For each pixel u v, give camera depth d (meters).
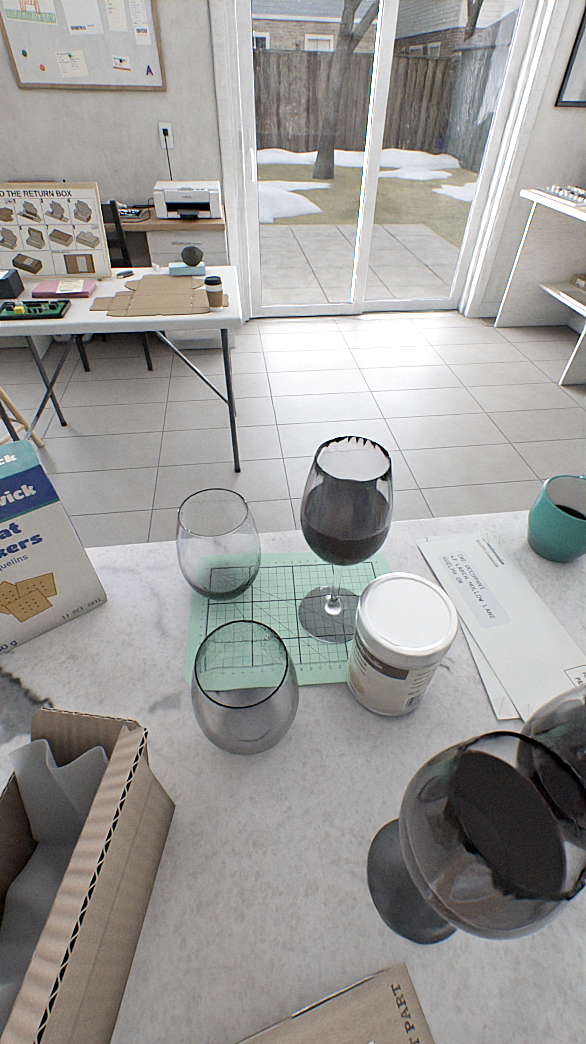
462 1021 0.289
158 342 3.150
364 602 0.375
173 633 0.486
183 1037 0.281
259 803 0.374
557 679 0.452
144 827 0.300
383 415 2.531
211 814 0.368
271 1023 0.287
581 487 0.563
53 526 0.412
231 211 2.886
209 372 2.850
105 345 3.098
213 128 2.600
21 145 2.535
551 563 0.569
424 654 0.342
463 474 2.168
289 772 0.392
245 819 0.366
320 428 2.423
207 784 0.383
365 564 0.558
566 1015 0.292
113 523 1.880
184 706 0.430
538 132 2.825
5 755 0.396
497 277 3.432
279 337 3.255
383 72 2.587
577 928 0.322
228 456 2.228
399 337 3.303
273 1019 0.288
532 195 2.867
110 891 0.253
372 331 3.370
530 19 2.550
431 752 0.406
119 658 0.464
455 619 0.365
